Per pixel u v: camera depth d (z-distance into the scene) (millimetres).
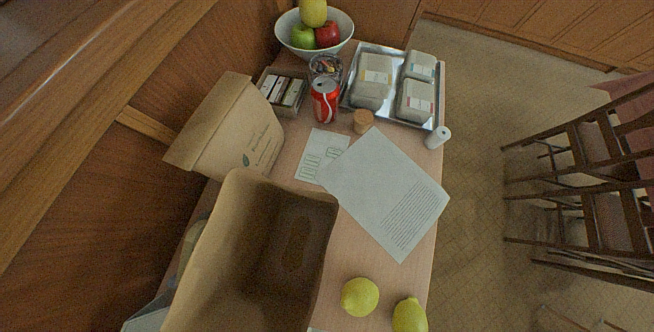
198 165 205
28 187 133
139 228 255
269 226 307
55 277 169
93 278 205
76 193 174
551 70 1633
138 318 211
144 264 275
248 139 254
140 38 172
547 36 1548
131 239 245
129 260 248
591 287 973
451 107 1405
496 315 924
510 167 1241
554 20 1421
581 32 1427
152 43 197
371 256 326
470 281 985
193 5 229
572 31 1441
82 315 200
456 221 1103
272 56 499
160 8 179
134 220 244
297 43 399
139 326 212
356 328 285
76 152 159
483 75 1553
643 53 1392
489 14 1552
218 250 169
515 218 1115
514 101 1462
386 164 386
